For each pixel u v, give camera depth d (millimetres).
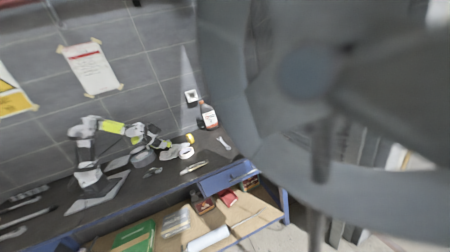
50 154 915
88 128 591
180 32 935
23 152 860
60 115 867
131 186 677
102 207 587
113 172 855
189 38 964
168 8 869
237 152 721
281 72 168
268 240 1027
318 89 145
